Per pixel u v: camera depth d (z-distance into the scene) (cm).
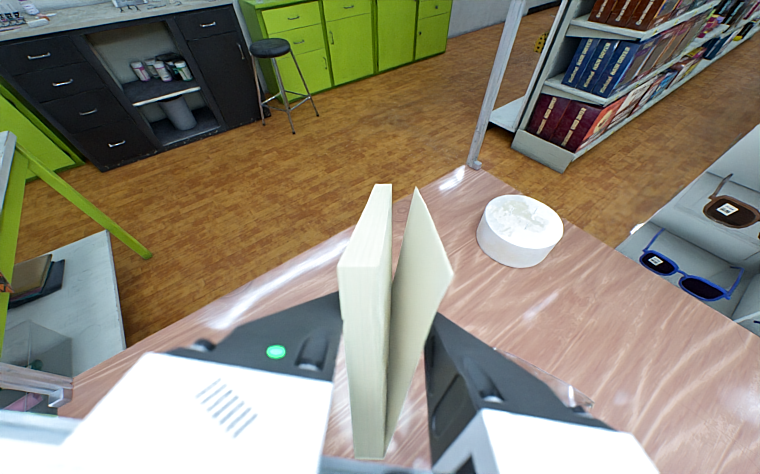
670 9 144.2
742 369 41.8
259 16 227.7
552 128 195.3
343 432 38.0
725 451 35.7
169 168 219.3
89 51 175.0
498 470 5.5
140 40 221.6
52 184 115.8
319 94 299.7
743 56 338.6
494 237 51.9
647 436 36.9
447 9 330.8
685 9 154.3
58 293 115.5
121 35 213.9
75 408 40.7
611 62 154.1
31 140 198.3
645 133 234.4
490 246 54.1
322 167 215.1
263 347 7.1
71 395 41.6
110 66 220.6
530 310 48.6
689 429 37.3
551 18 468.2
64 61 170.2
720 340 44.6
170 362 5.8
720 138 226.8
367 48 300.3
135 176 213.7
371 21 286.4
